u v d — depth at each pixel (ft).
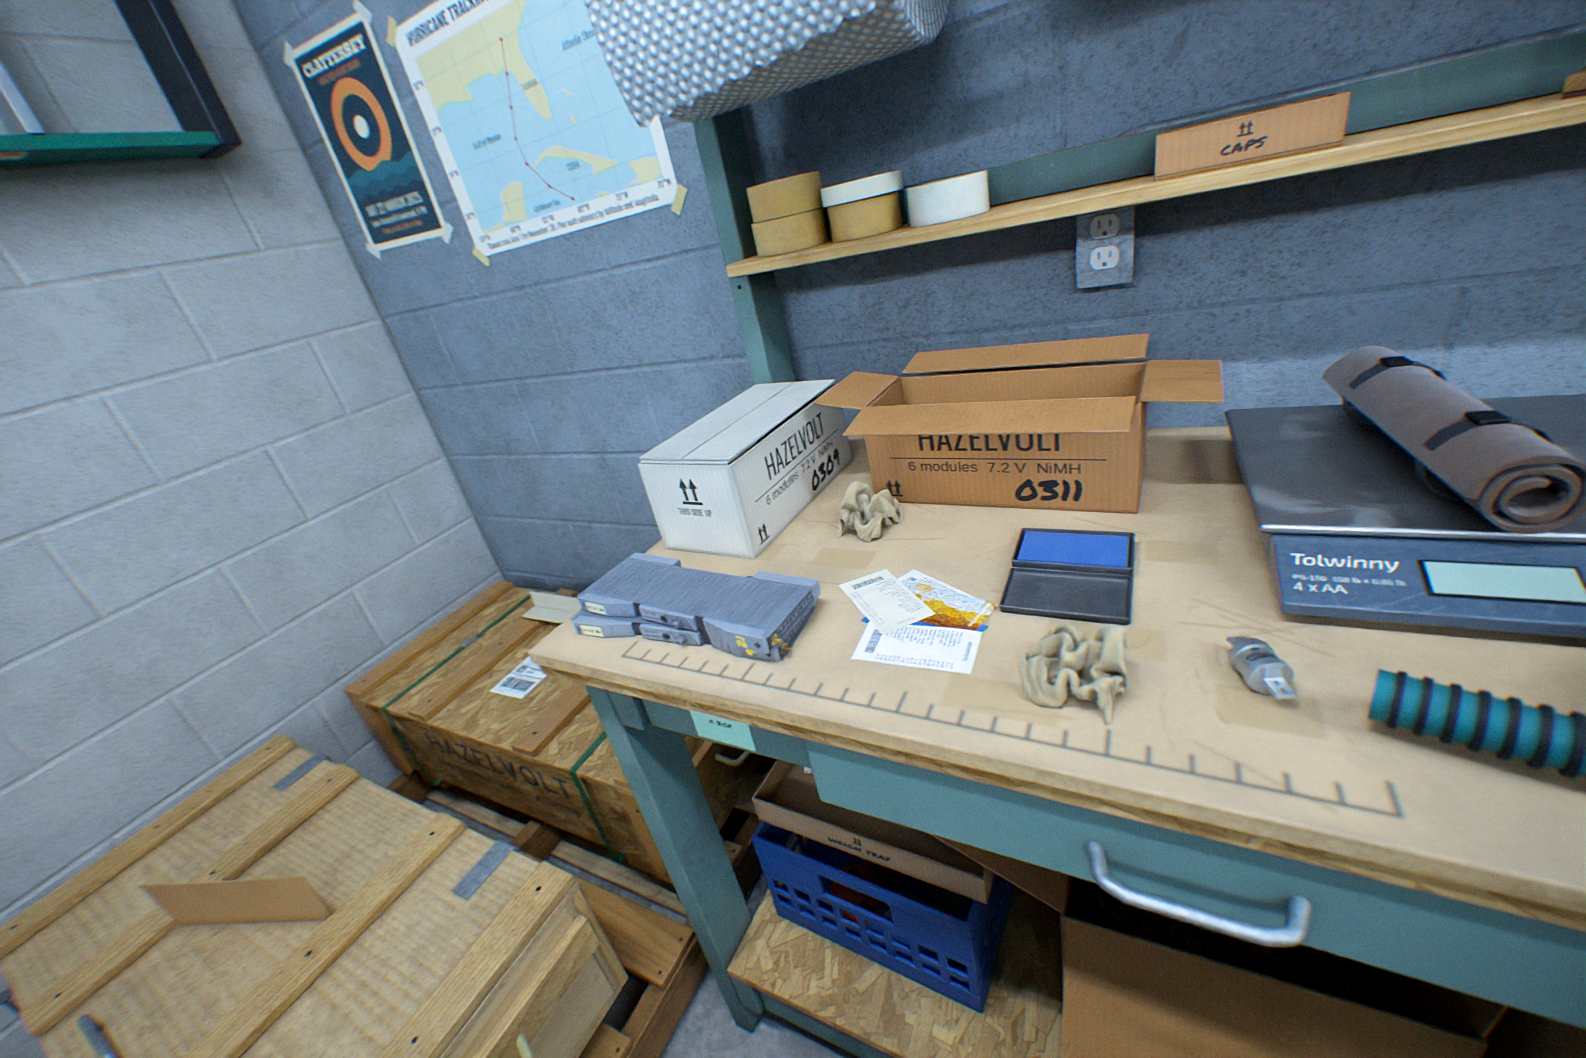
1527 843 1.146
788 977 3.190
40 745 3.925
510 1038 2.755
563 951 2.993
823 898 3.123
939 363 3.051
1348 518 1.787
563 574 6.162
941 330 3.366
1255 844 1.340
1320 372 2.707
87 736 4.099
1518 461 1.493
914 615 2.105
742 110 3.302
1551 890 1.092
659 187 3.723
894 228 2.838
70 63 3.930
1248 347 2.782
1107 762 1.474
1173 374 2.355
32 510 3.861
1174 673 1.665
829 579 2.428
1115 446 2.300
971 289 3.199
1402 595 1.612
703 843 3.084
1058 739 1.559
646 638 2.326
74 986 3.129
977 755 1.578
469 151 4.243
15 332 3.779
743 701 1.931
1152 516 2.342
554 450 5.327
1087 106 2.647
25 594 3.850
